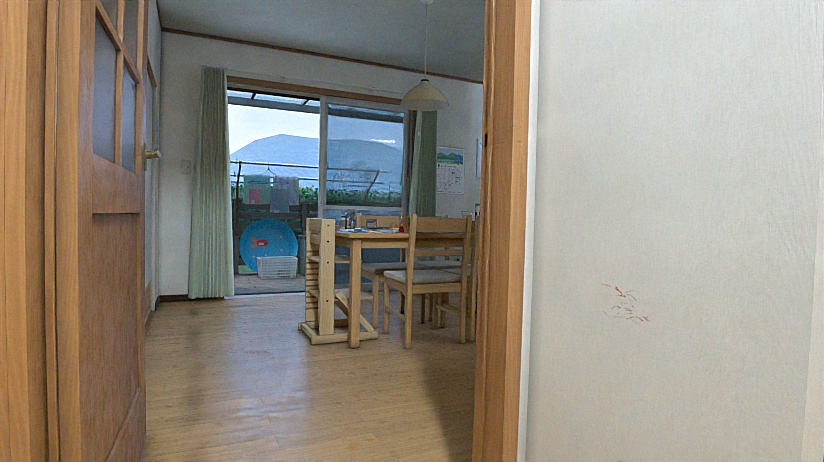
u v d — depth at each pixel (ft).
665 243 2.695
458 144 18.443
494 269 3.831
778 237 2.153
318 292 10.929
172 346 9.513
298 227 22.539
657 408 2.726
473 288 10.519
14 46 2.264
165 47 13.856
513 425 3.747
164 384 7.404
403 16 12.775
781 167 2.142
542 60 3.669
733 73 2.341
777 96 2.155
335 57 16.106
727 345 2.363
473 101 18.666
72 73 2.738
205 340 10.042
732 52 2.344
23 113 2.294
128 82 4.653
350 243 9.788
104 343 3.649
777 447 2.137
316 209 22.886
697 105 2.518
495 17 3.826
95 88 3.358
